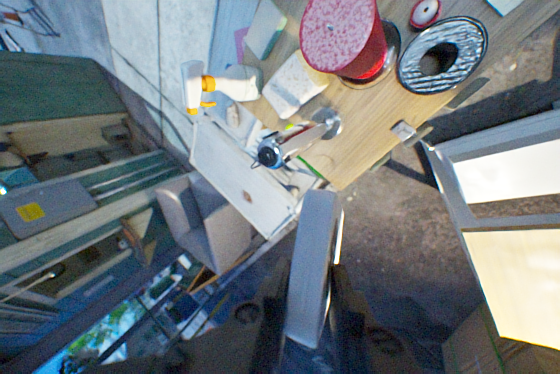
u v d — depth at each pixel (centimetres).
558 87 63.6
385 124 36.2
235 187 111.4
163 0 143.2
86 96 239.4
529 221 31.8
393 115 34.8
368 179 115.4
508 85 69.3
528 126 61.9
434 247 111.3
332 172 47.4
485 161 64.5
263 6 36.7
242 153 98.2
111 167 209.9
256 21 38.8
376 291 153.9
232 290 375.7
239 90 41.2
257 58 45.0
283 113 42.4
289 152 22.4
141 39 179.7
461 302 117.1
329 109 37.3
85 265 318.2
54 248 153.0
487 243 34.5
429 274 120.8
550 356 74.3
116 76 243.3
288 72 37.4
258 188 99.4
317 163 48.7
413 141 38.1
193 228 172.9
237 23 71.4
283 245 200.6
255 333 5.2
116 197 192.3
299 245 8.0
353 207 130.4
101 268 237.8
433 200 100.4
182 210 157.1
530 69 65.1
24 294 161.9
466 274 107.9
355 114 38.4
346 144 42.2
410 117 33.5
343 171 45.6
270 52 42.6
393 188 109.3
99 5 193.5
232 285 361.2
